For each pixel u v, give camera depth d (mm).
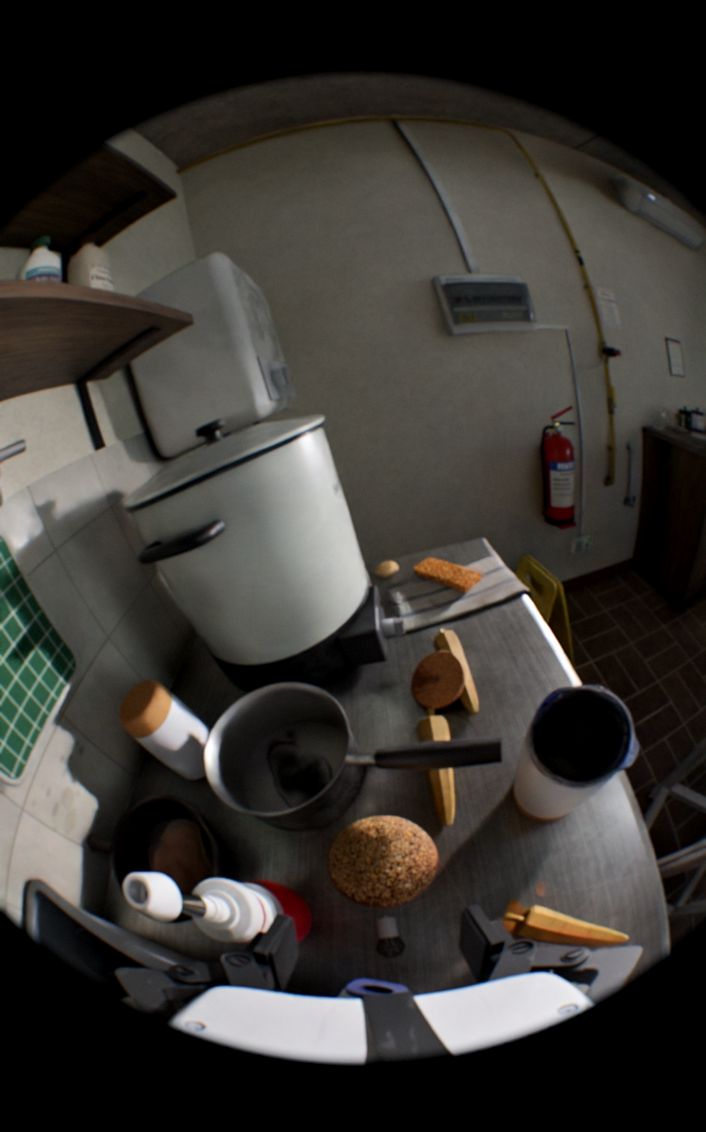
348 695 398
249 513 296
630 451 1177
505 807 224
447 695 338
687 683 842
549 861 159
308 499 335
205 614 345
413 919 149
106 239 220
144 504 270
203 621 356
